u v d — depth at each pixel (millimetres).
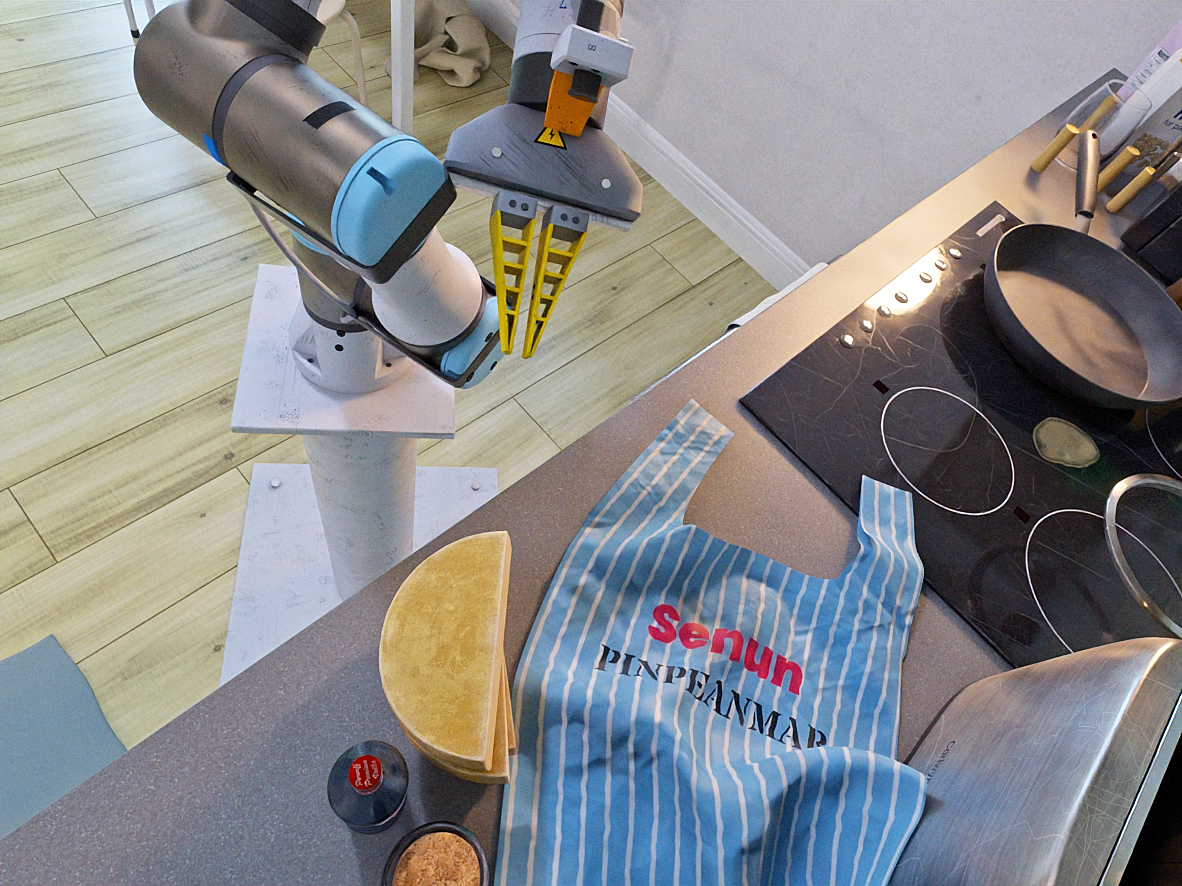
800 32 1724
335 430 732
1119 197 1043
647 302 1999
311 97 377
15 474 1364
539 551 569
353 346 711
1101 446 785
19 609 1253
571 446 625
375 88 2174
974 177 1016
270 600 1350
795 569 618
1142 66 1203
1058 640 640
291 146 372
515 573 555
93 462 1411
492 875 451
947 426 742
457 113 2209
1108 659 451
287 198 388
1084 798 370
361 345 714
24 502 1343
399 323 565
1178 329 866
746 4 1784
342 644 498
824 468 674
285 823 438
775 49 1790
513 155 419
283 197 389
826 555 633
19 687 1189
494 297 621
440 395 783
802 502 656
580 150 432
